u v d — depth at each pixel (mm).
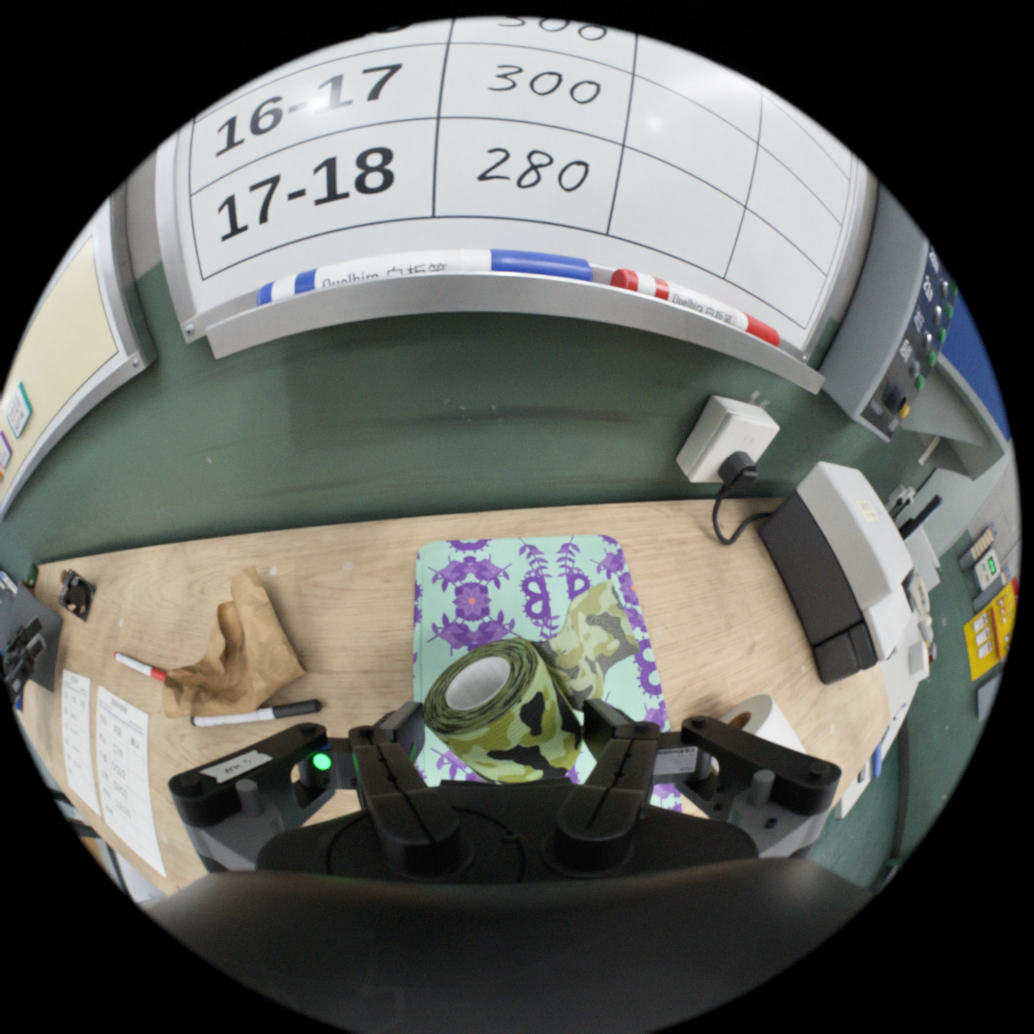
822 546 220
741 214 79
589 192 88
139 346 79
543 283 89
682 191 78
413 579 257
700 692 212
